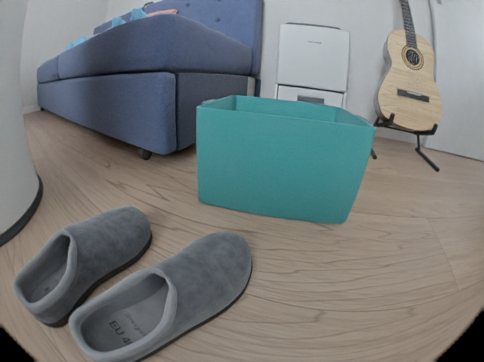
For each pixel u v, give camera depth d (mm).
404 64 591
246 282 189
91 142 626
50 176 352
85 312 79
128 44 439
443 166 509
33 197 228
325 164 291
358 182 282
